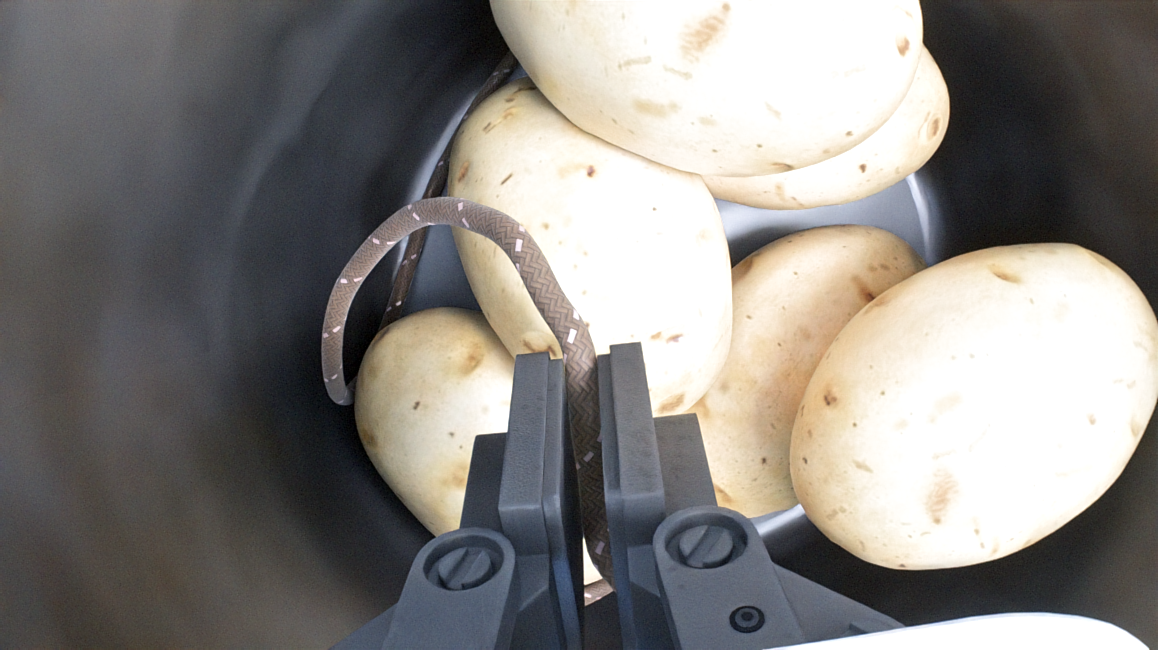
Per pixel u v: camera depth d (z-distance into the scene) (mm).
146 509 144
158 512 148
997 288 166
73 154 122
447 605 86
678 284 177
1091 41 169
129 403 146
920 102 189
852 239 227
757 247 279
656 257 176
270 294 203
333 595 191
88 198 129
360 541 214
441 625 83
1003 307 162
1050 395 155
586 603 248
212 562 158
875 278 218
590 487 131
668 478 110
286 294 212
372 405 209
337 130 217
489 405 201
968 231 264
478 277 195
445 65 253
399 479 211
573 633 108
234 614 157
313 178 215
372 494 233
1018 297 162
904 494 168
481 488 113
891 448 168
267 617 166
